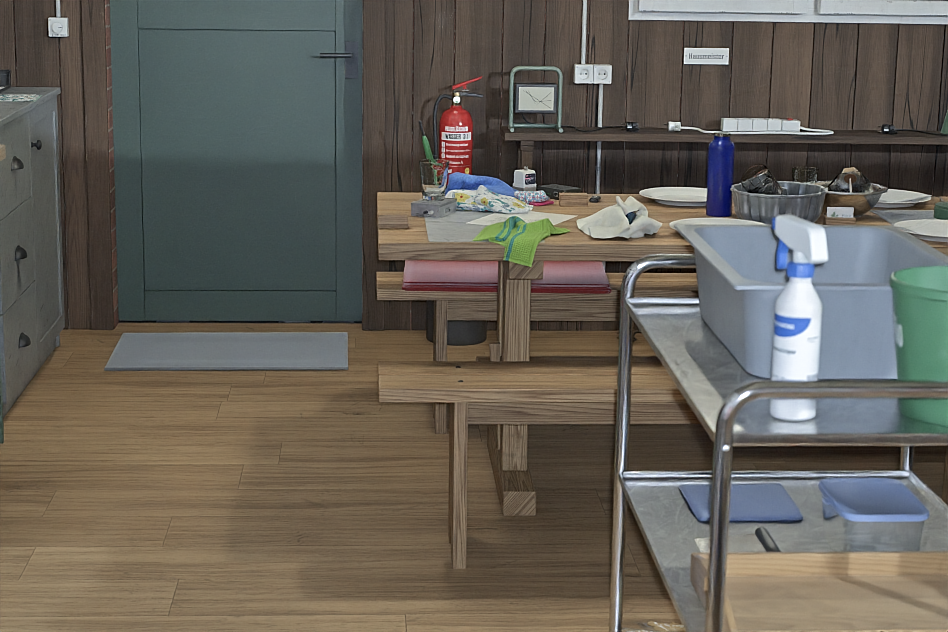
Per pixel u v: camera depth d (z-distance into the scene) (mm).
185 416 5636
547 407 4394
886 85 6769
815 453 5352
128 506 4768
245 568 4329
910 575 2704
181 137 6788
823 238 2336
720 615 2321
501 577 4298
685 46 6692
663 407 4412
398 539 4550
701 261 2938
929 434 2308
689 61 6702
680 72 6714
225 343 6584
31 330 5872
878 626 2505
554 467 5173
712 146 4902
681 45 6691
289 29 6712
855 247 3052
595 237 4534
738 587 2644
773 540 2817
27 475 5017
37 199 6014
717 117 6759
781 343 2380
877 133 6657
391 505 4813
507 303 4796
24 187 5744
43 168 6123
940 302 2331
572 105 6716
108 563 4346
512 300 4795
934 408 2379
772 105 6761
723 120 6646
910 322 2375
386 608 4093
